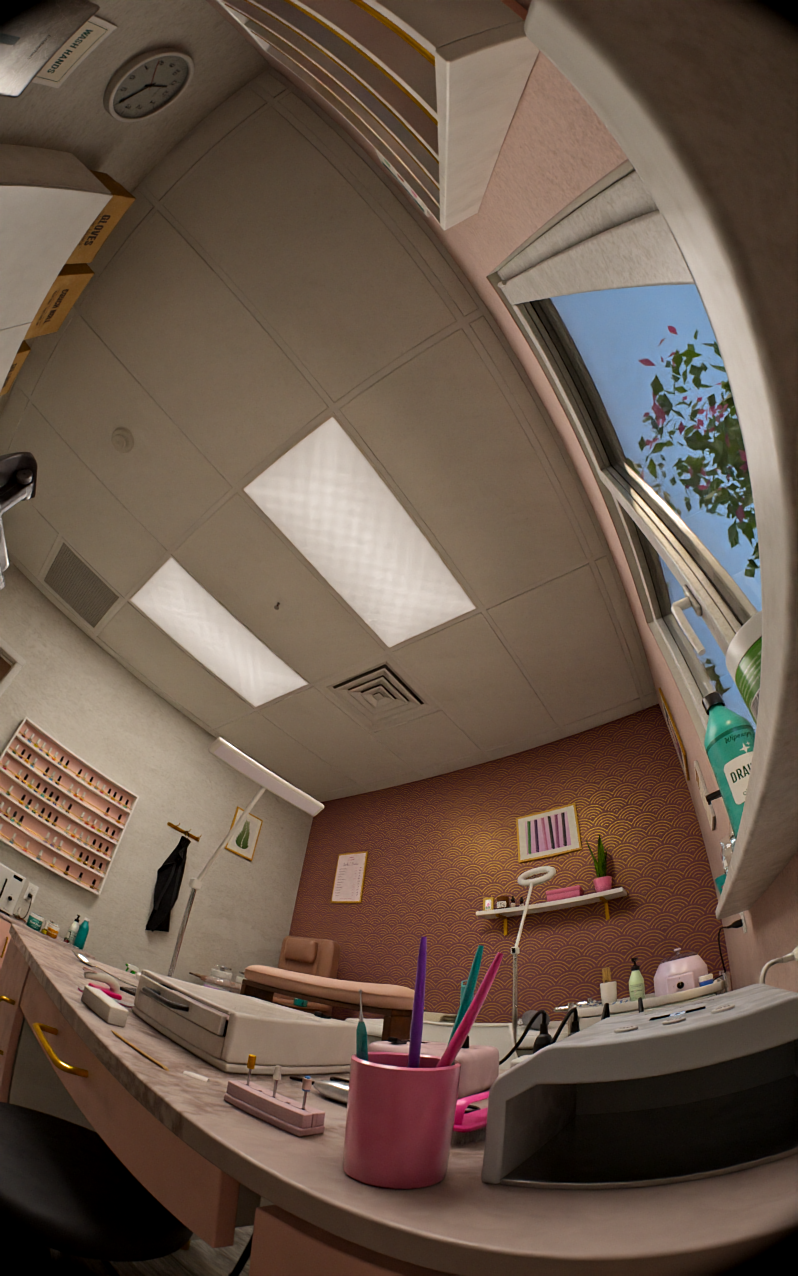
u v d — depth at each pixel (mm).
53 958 440
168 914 2181
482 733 2870
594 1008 815
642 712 2584
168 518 1908
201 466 1714
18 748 1853
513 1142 112
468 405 1476
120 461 1694
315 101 639
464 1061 286
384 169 835
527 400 1435
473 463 1636
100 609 2401
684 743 1600
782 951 400
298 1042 325
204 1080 202
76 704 2340
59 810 1896
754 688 229
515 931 2074
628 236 211
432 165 300
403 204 976
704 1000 188
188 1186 78
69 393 1435
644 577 1352
